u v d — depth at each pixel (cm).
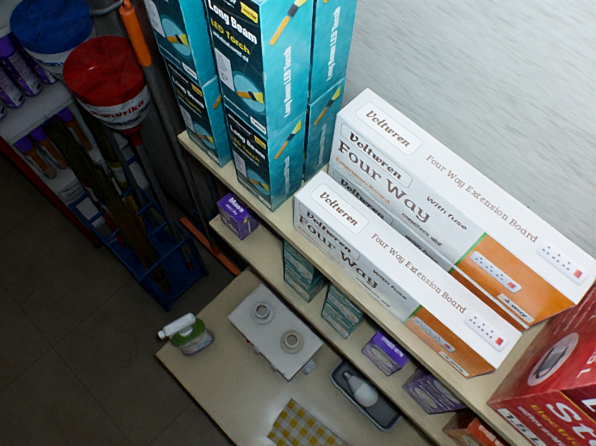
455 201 44.1
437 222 47.8
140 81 106.0
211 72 50.6
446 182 44.9
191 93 54.6
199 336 121.0
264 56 37.6
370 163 49.6
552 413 43.4
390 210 53.4
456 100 53.4
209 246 176.6
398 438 125.8
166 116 100.8
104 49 109.4
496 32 43.9
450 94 53.4
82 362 209.3
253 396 129.5
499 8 42.1
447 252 50.4
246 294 140.9
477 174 45.3
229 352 134.1
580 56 39.7
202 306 220.1
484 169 57.7
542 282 41.9
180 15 42.6
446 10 46.3
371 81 62.0
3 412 200.5
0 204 239.6
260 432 125.9
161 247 227.7
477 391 54.8
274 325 130.9
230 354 133.9
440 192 44.4
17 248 230.3
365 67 60.9
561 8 38.2
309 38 40.8
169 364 132.6
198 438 197.7
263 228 95.2
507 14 41.9
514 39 43.1
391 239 52.4
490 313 49.2
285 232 62.5
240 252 93.1
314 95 49.4
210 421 200.4
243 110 47.6
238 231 90.5
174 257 225.8
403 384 83.2
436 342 53.9
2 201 240.3
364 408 128.2
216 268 227.6
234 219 86.8
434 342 54.4
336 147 52.7
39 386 205.0
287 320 131.5
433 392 70.9
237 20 36.6
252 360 133.3
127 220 153.9
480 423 69.7
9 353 210.3
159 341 213.5
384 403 128.8
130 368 208.6
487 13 43.3
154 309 219.3
